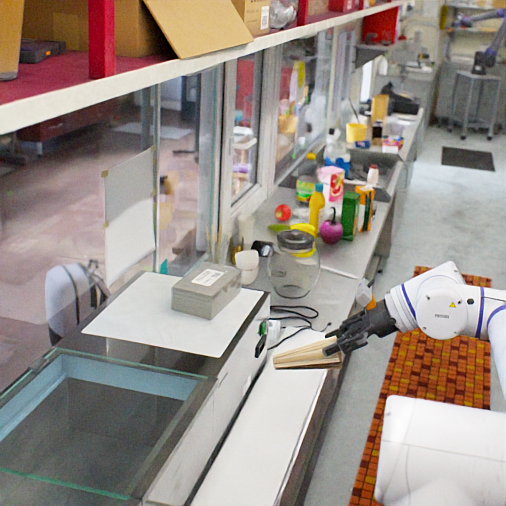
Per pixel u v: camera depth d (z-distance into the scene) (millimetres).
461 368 3450
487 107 8787
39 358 1485
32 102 756
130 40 1142
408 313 1432
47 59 1050
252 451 1586
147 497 1151
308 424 1735
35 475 1163
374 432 2910
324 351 1475
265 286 2449
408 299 1436
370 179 3816
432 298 1288
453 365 3470
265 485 1486
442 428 753
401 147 4385
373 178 3810
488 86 8713
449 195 6212
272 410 1738
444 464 732
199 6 1305
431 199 6054
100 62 910
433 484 731
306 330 2135
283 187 3560
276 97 3238
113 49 926
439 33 9068
